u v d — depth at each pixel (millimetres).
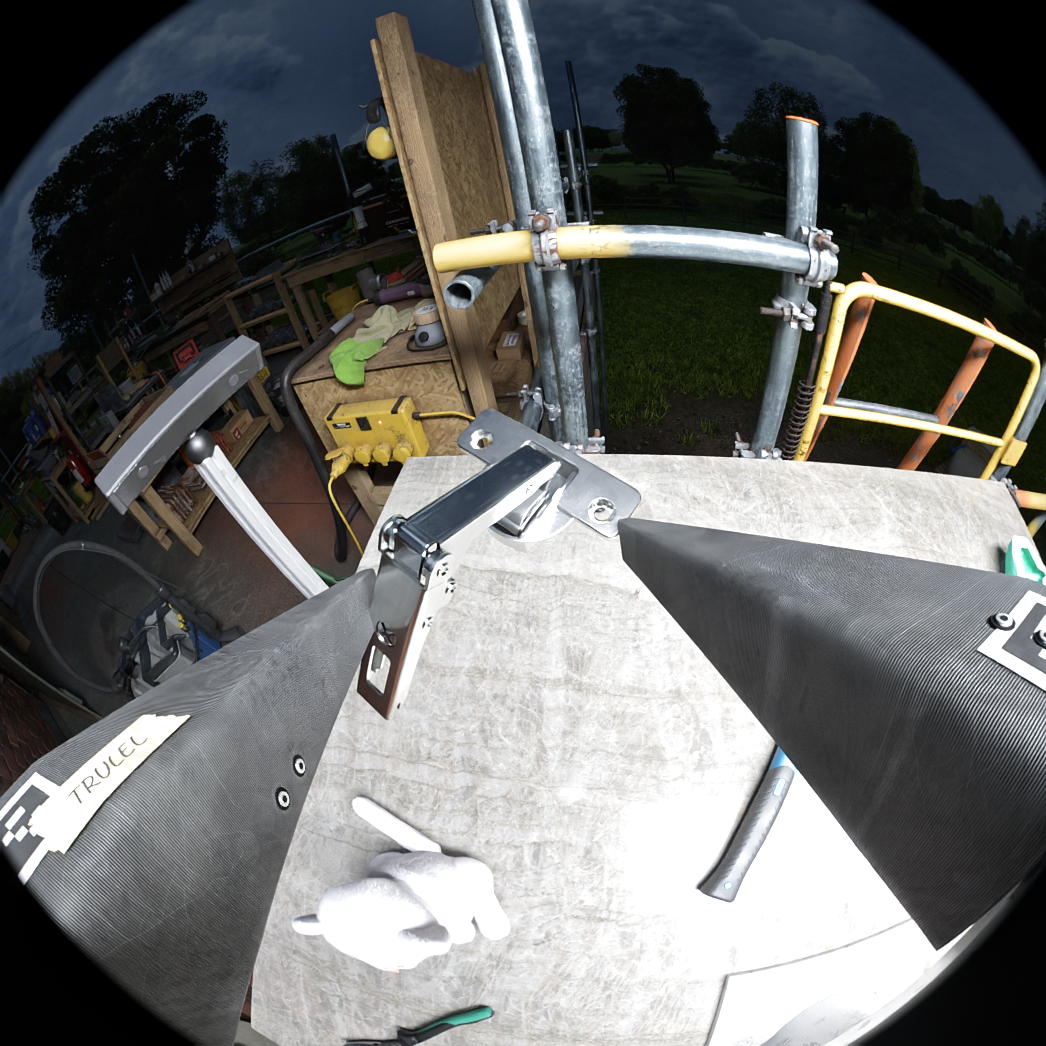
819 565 52
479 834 324
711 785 322
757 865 254
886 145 14276
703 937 216
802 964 151
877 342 7016
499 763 372
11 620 1496
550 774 359
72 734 1113
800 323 522
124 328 3537
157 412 212
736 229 14536
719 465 583
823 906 196
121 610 1707
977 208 37329
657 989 184
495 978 213
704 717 369
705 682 392
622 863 288
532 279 781
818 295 8880
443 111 735
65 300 10515
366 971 212
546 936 245
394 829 304
